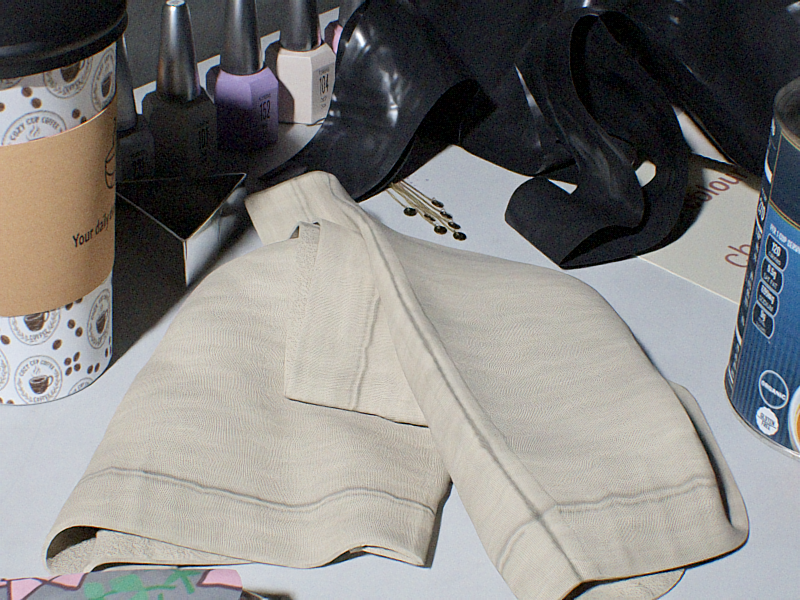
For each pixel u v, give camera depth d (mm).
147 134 611
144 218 580
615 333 499
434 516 455
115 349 534
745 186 663
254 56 655
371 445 474
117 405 505
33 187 452
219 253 595
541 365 486
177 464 452
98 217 480
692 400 514
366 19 655
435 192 646
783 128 457
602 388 473
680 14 703
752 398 501
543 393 475
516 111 697
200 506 443
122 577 397
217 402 476
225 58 655
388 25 655
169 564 434
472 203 639
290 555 440
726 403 520
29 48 422
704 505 444
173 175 644
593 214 602
